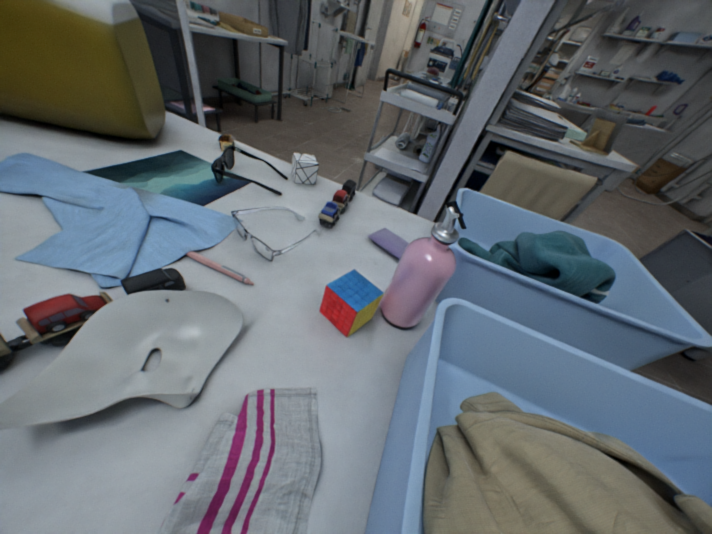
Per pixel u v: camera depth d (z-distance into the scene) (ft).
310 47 15.454
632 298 1.672
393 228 2.183
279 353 1.175
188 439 0.896
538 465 0.859
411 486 0.606
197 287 1.325
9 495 0.770
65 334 0.997
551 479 0.835
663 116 19.086
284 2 11.566
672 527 0.858
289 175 2.428
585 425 1.226
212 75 10.536
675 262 5.728
